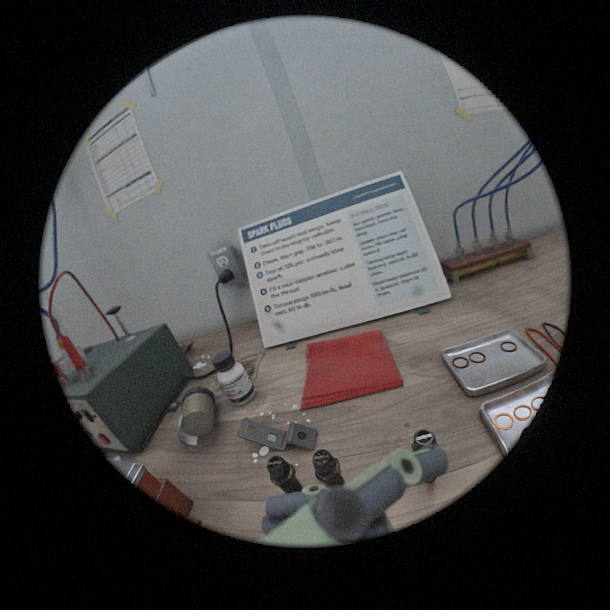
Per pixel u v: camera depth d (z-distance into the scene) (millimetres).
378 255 517
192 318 771
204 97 547
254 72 521
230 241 673
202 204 643
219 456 310
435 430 247
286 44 493
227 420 376
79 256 727
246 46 497
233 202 636
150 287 744
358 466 241
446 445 226
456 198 589
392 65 494
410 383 325
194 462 309
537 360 260
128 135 585
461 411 255
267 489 246
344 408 326
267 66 514
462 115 516
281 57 505
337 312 520
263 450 301
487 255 515
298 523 62
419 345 391
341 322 515
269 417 355
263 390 421
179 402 455
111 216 671
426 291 485
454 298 481
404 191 523
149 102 553
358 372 375
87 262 732
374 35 468
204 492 258
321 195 613
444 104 514
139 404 386
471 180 570
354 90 523
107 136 586
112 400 339
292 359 483
